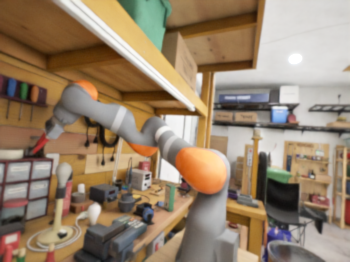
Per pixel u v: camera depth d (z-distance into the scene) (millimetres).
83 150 1150
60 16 581
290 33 2453
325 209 3832
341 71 3314
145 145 863
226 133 4968
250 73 3839
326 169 3935
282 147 4352
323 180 3791
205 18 1154
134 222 786
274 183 2962
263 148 4532
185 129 3107
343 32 2319
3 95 733
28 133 853
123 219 803
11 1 537
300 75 3663
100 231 553
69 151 1058
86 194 1176
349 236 3183
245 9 1043
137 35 603
